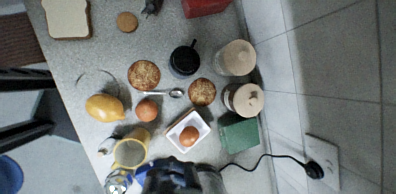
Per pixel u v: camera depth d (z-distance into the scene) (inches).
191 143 15.06
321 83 10.45
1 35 38.04
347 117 9.30
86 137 15.51
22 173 42.63
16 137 26.26
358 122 8.73
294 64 12.36
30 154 42.99
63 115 35.60
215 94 18.37
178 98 17.55
